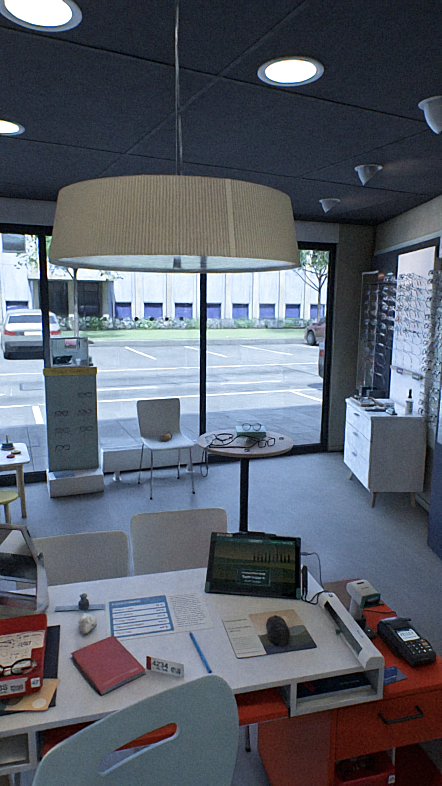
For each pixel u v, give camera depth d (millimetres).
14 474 4834
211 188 1021
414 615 2856
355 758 1493
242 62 1906
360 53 1832
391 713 1405
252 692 1327
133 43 1777
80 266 1421
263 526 3974
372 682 1383
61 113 2438
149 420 4811
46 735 1192
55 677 1276
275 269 1444
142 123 2559
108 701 1207
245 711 1266
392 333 4933
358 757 1468
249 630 1469
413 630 1575
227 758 1113
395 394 4815
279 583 1657
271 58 1873
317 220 5426
